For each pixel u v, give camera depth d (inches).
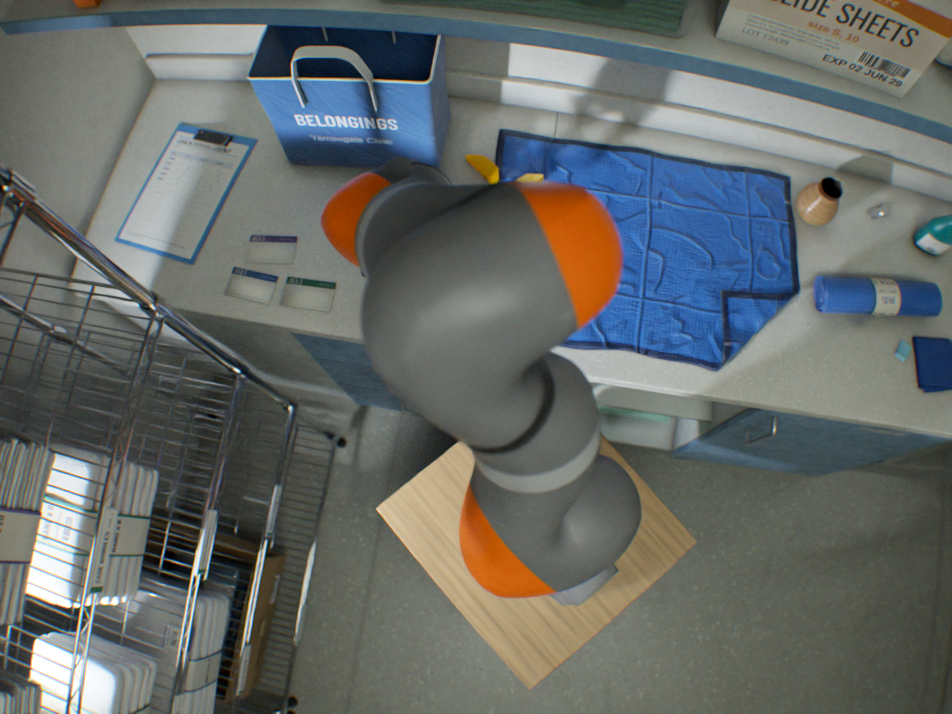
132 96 53.81
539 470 23.28
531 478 23.67
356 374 61.62
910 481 79.61
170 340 65.83
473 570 29.97
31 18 32.78
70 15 32.63
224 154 52.76
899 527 77.71
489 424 20.52
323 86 41.81
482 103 54.47
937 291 46.94
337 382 67.17
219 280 49.31
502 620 43.68
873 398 46.84
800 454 64.02
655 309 48.79
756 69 30.92
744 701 71.31
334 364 59.21
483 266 17.29
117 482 30.90
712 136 53.18
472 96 54.08
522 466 23.02
